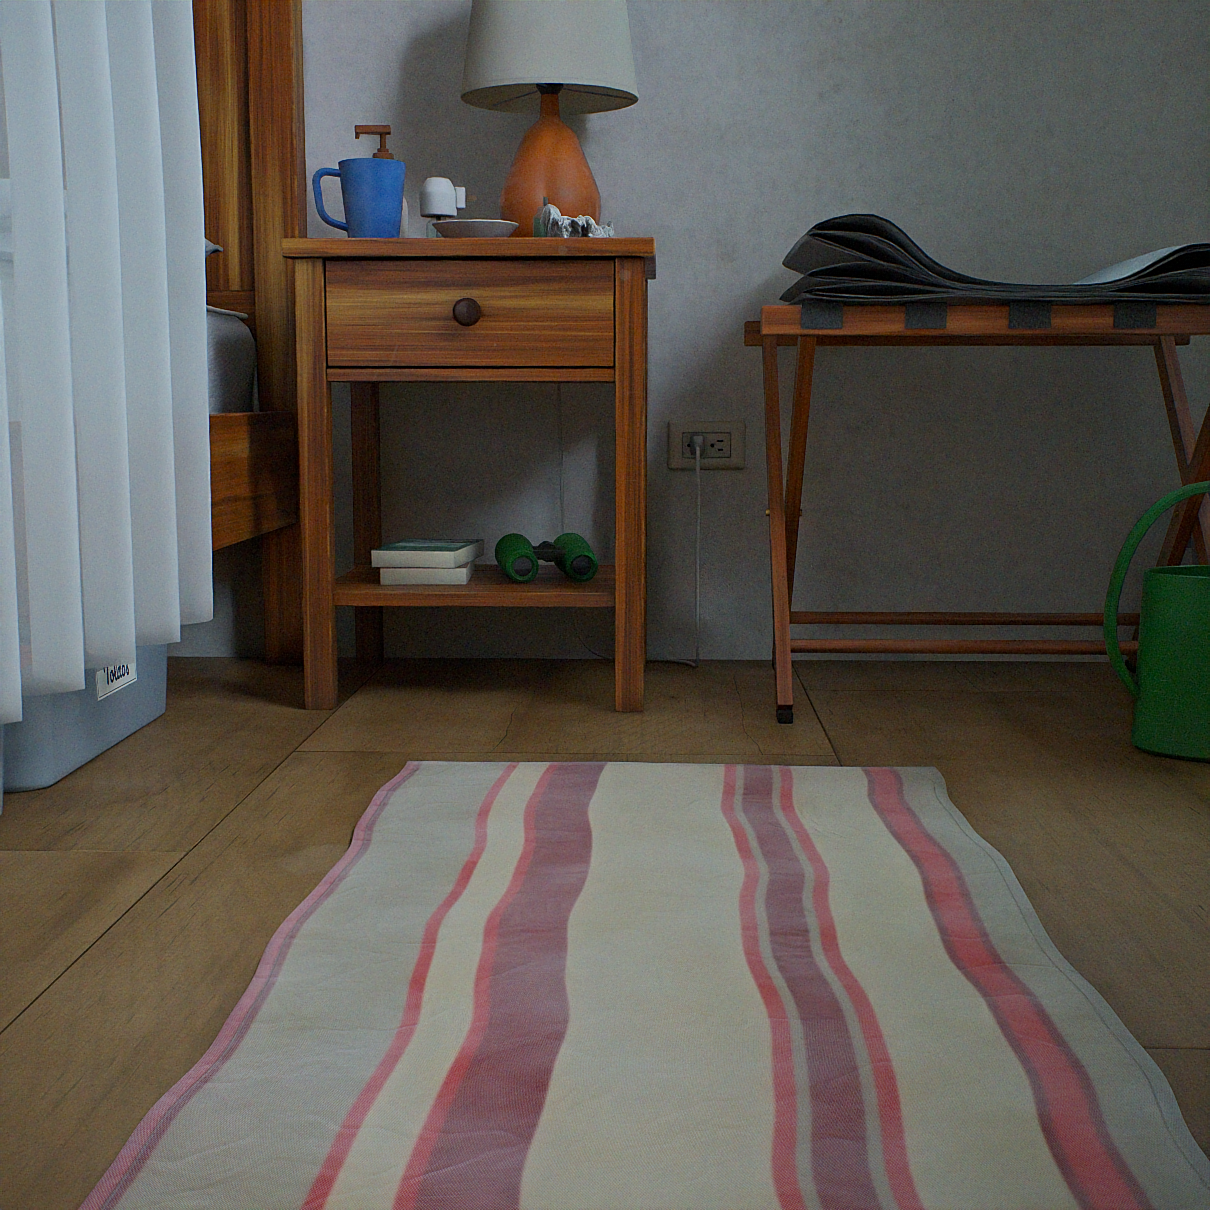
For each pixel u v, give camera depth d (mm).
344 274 1969
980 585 2404
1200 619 1732
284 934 1177
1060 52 2304
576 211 2163
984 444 2378
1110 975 1108
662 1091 912
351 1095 907
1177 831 1474
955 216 2338
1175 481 2375
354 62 2339
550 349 1972
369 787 1637
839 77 2319
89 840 1442
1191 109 2308
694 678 2268
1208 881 1322
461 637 2441
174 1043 991
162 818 1517
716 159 2339
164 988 1082
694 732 1904
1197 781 1665
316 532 2008
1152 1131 864
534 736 1881
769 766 1711
